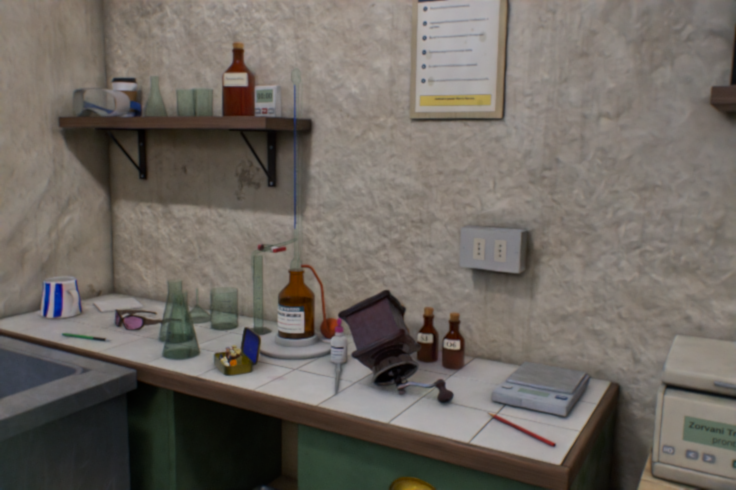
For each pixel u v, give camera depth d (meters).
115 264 2.056
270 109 1.573
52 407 1.228
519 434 1.114
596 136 1.328
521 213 1.420
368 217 1.603
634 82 1.282
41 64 1.800
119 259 2.044
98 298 1.994
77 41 1.888
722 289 1.252
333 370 1.407
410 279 1.568
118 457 1.397
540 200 1.397
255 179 1.754
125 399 1.400
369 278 1.622
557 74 1.350
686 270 1.278
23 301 1.815
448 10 1.434
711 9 1.205
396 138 1.542
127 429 1.411
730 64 1.201
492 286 1.471
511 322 1.460
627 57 1.283
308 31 1.620
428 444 1.100
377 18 1.528
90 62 1.930
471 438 1.098
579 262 1.373
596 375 1.384
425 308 1.463
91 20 1.922
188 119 1.599
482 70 1.414
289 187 1.704
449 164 1.486
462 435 1.107
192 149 1.846
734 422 1.006
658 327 1.314
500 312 1.470
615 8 1.283
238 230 1.802
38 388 1.284
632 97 1.287
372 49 1.544
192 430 1.496
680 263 1.281
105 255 2.035
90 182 1.966
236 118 1.528
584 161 1.345
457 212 1.491
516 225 1.429
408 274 1.569
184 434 1.475
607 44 1.297
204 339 1.608
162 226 1.939
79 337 1.601
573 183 1.360
